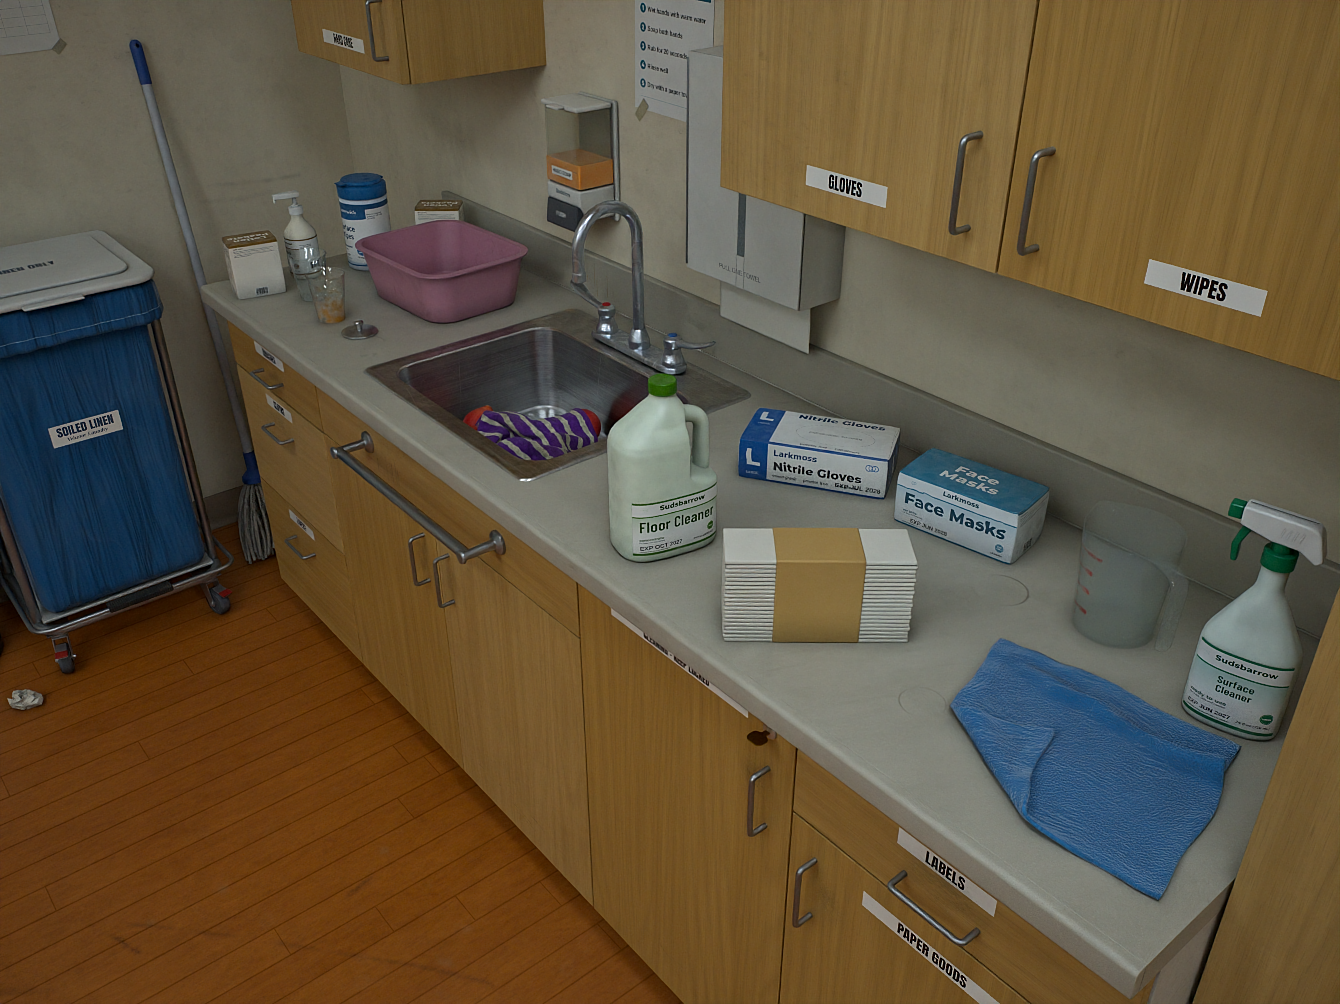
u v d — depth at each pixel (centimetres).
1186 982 119.4
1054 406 168.4
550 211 235.5
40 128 272.6
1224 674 128.7
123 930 218.4
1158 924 109.4
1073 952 110.3
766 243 189.5
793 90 143.5
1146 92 109.3
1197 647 131.3
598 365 227.2
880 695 137.6
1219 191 107.0
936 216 132.8
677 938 186.2
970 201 128.5
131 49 276.7
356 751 259.2
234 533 337.9
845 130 139.1
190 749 260.1
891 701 136.7
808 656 144.0
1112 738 130.6
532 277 262.1
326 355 224.8
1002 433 175.0
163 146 285.3
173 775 253.2
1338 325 102.9
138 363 266.4
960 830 119.4
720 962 177.2
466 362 228.5
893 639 146.0
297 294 253.4
